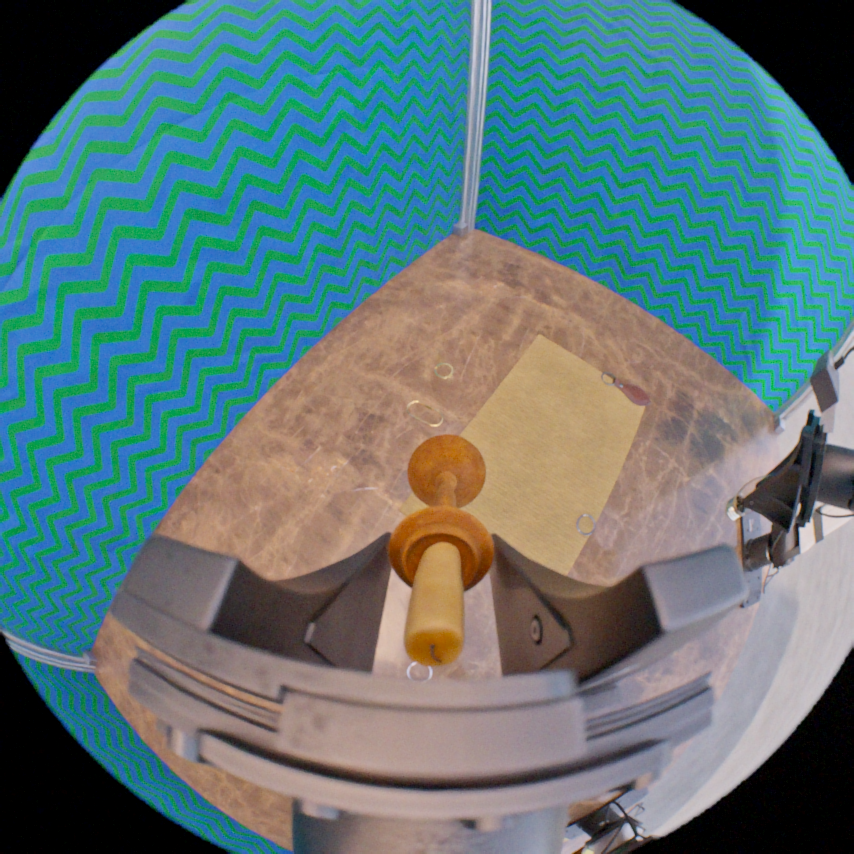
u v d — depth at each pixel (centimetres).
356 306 61.7
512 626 9.0
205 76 12.5
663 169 38.0
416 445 48.4
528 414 50.6
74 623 20.6
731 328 50.7
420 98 38.4
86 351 20.5
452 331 59.1
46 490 17.9
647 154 37.8
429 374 54.4
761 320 43.0
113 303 21.6
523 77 37.7
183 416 38.5
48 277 11.8
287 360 53.2
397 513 43.6
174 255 26.0
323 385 53.3
